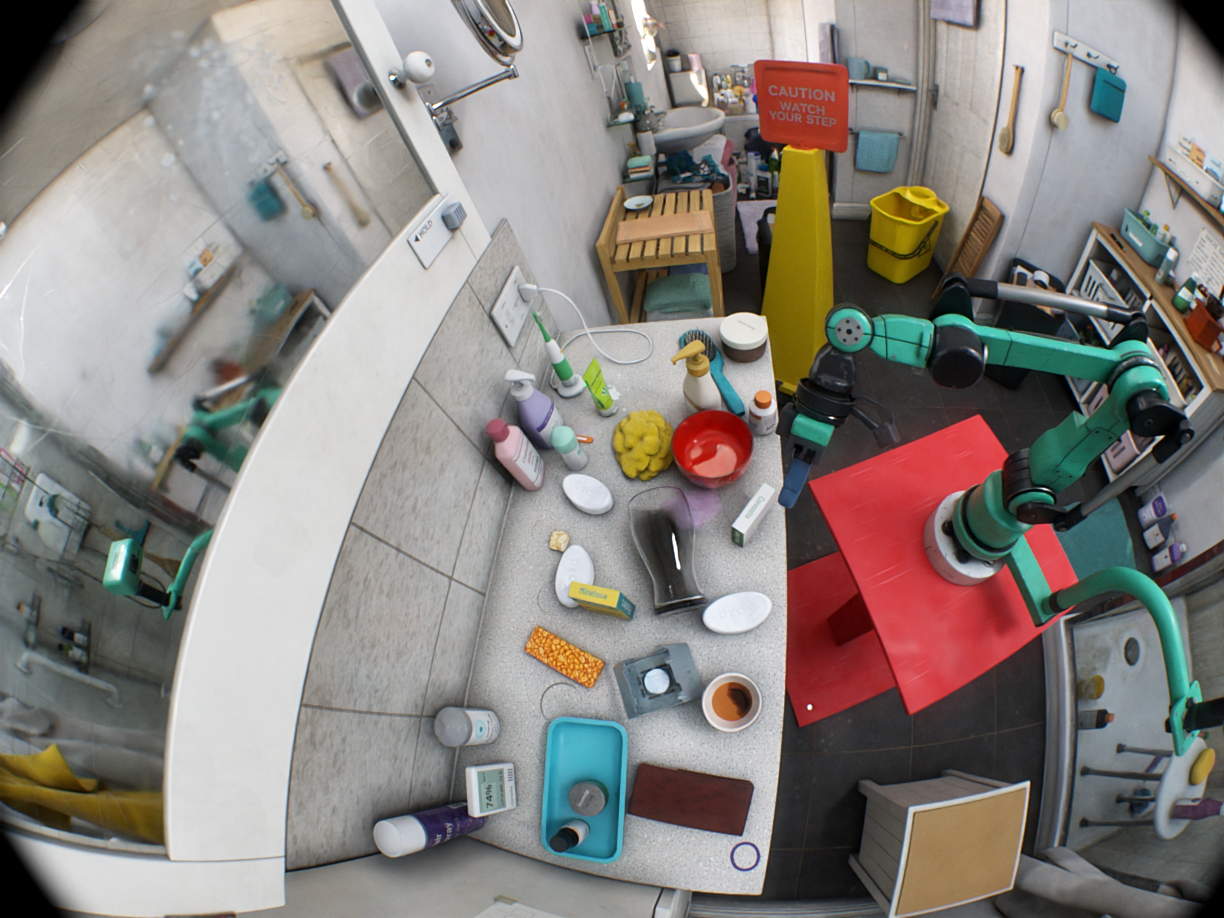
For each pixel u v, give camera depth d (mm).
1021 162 897
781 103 805
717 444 671
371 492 428
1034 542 493
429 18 368
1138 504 1004
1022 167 904
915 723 1002
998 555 427
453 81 474
